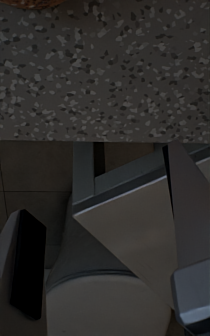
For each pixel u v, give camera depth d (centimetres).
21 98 23.0
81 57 21.5
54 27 20.4
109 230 55.6
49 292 125.8
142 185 50.6
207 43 21.3
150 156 52.7
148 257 59.9
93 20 20.3
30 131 24.5
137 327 138.6
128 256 59.5
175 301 9.4
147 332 141.2
